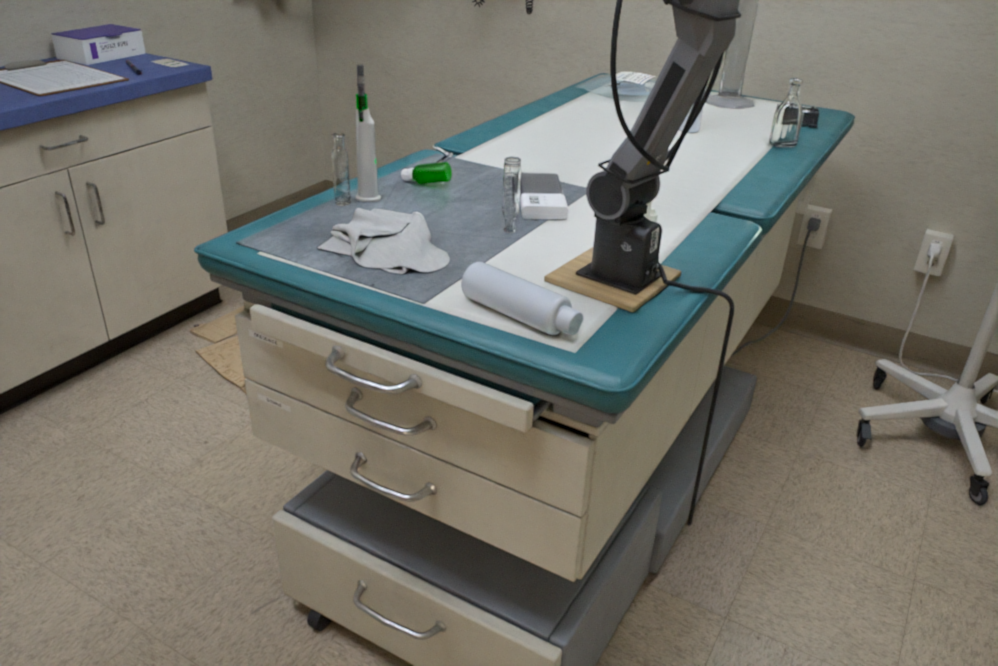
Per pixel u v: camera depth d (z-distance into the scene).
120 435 2.005
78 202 2.001
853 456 2.032
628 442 1.136
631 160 0.997
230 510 1.791
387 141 3.083
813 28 2.180
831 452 2.043
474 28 2.695
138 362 2.291
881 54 2.125
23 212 1.888
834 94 2.223
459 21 2.713
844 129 1.858
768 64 2.276
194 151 2.261
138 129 2.089
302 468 1.921
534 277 1.124
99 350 2.272
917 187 2.215
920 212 2.238
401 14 2.816
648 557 1.580
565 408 1.007
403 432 1.091
